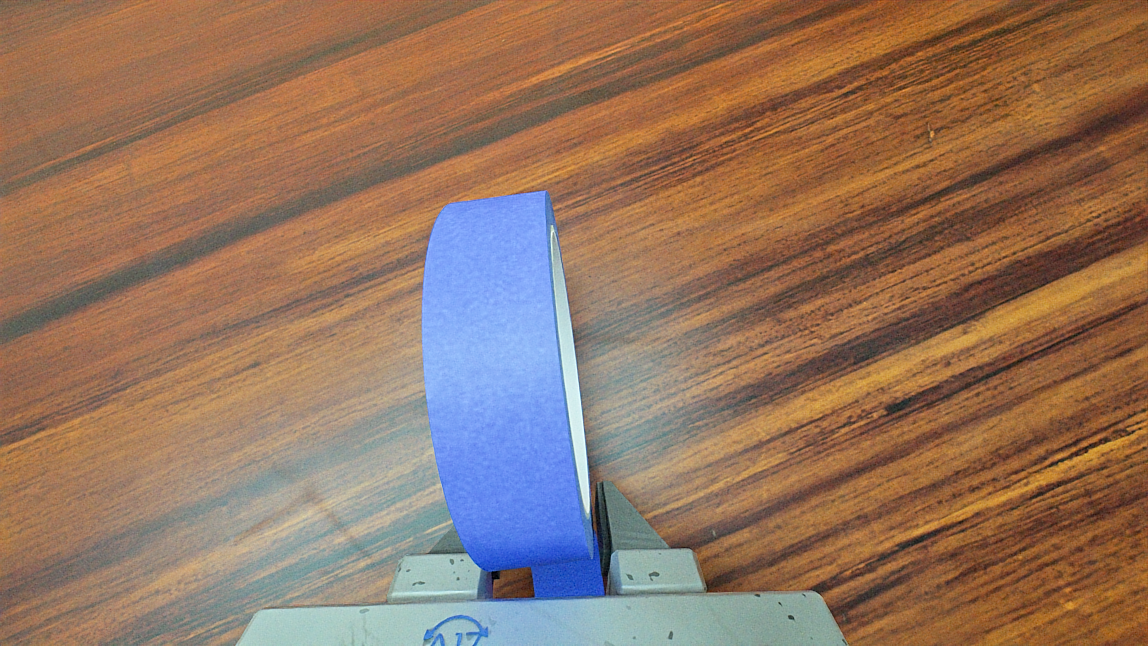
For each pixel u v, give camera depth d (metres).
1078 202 0.184
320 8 0.228
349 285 0.189
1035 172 0.189
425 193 0.199
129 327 0.188
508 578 0.158
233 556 0.164
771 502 0.160
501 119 0.207
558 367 0.077
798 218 0.188
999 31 0.207
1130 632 0.146
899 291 0.178
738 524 0.159
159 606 0.160
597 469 0.166
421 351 0.180
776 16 0.215
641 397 0.172
